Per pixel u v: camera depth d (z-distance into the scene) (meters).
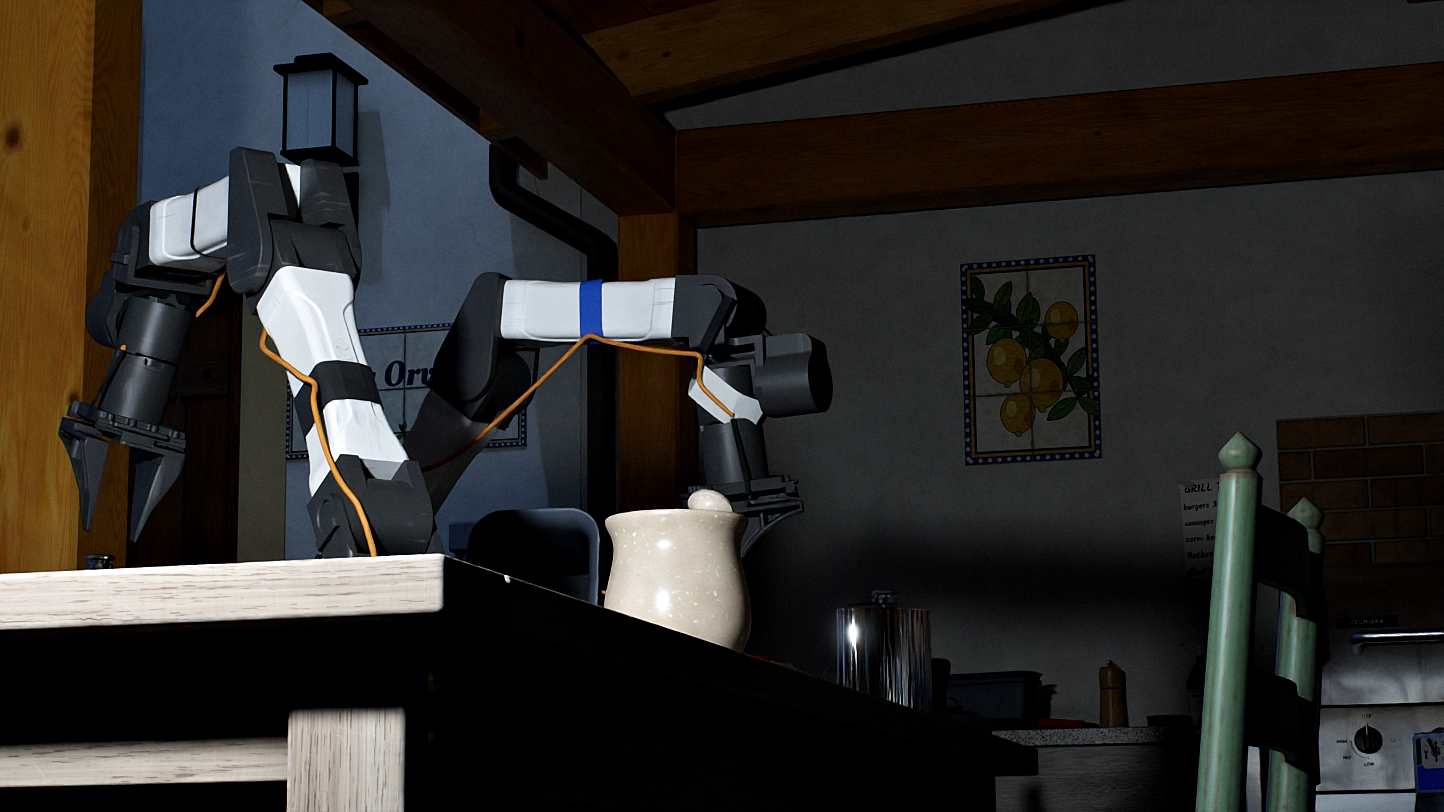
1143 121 5.706
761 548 6.006
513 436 6.204
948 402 5.945
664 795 1.824
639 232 5.976
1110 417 5.841
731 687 1.797
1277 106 5.633
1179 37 5.943
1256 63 5.886
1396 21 5.818
